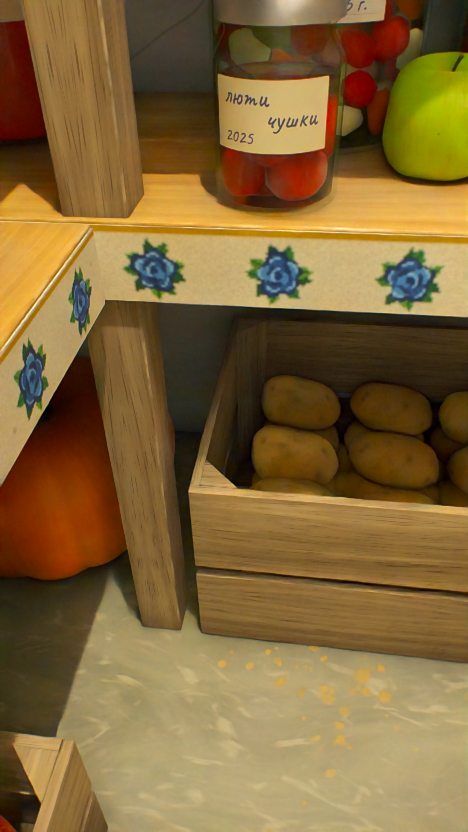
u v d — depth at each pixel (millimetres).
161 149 464
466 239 343
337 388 744
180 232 363
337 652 612
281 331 706
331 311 722
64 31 311
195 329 762
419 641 588
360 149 453
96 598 665
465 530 489
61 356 331
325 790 519
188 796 518
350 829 497
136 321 411
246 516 513
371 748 543
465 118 362
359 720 561
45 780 389
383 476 610
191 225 361
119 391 450
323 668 600
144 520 535
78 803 423
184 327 762
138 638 629
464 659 596
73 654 617
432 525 490
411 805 509
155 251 372
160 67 588
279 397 686
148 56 583
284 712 568
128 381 443
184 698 581
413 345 694
